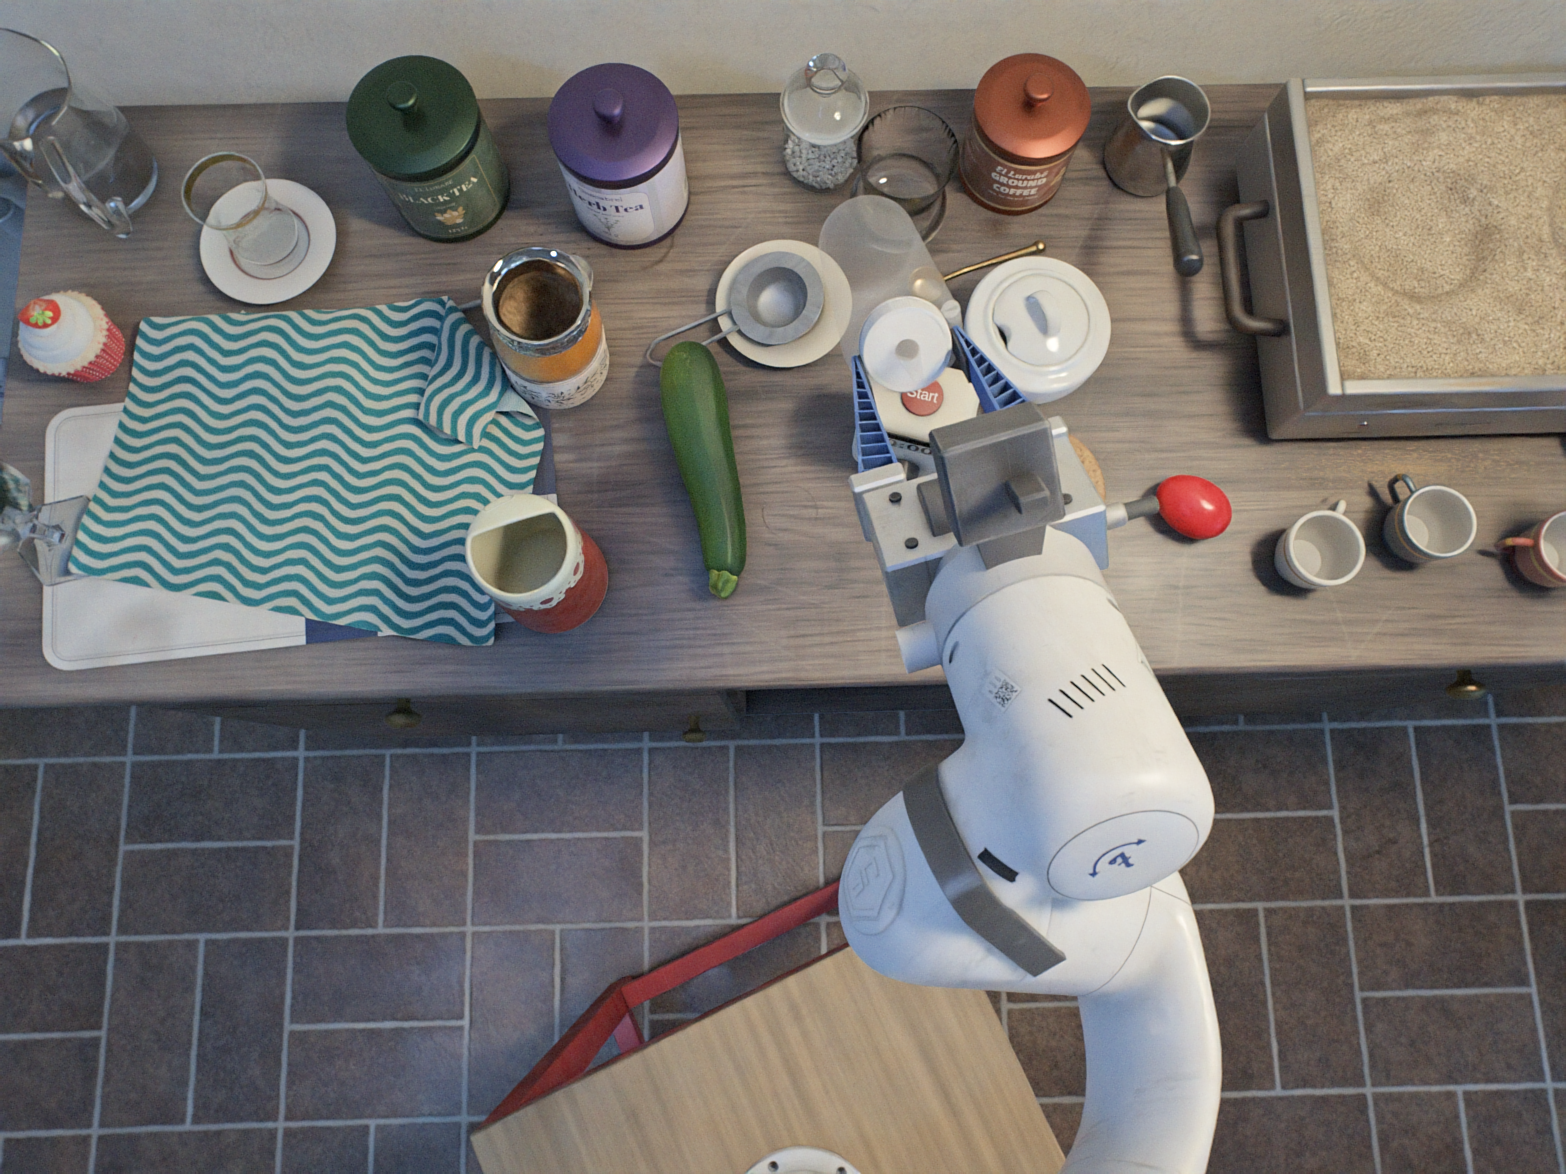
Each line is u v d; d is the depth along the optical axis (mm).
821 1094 918
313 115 953
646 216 884
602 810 1722
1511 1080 1653
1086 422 903
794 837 1716
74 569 859
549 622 821
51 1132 1629
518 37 903
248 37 895
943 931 405
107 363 895
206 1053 1650
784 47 924
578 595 803
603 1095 917
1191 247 772
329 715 1219
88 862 1702
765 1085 919
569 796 1726
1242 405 907
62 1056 1649
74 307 862
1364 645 869
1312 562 874
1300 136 824
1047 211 940
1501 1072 1655
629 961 1679
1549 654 869
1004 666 413
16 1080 1642
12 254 1229
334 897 1694
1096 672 397
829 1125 913
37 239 930
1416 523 880
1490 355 805
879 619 871
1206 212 940
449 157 826
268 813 1718
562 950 1681
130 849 1707
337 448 889
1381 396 791
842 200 940
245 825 1714
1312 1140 1635
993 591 437
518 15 878
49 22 873
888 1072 921
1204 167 948
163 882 1697
